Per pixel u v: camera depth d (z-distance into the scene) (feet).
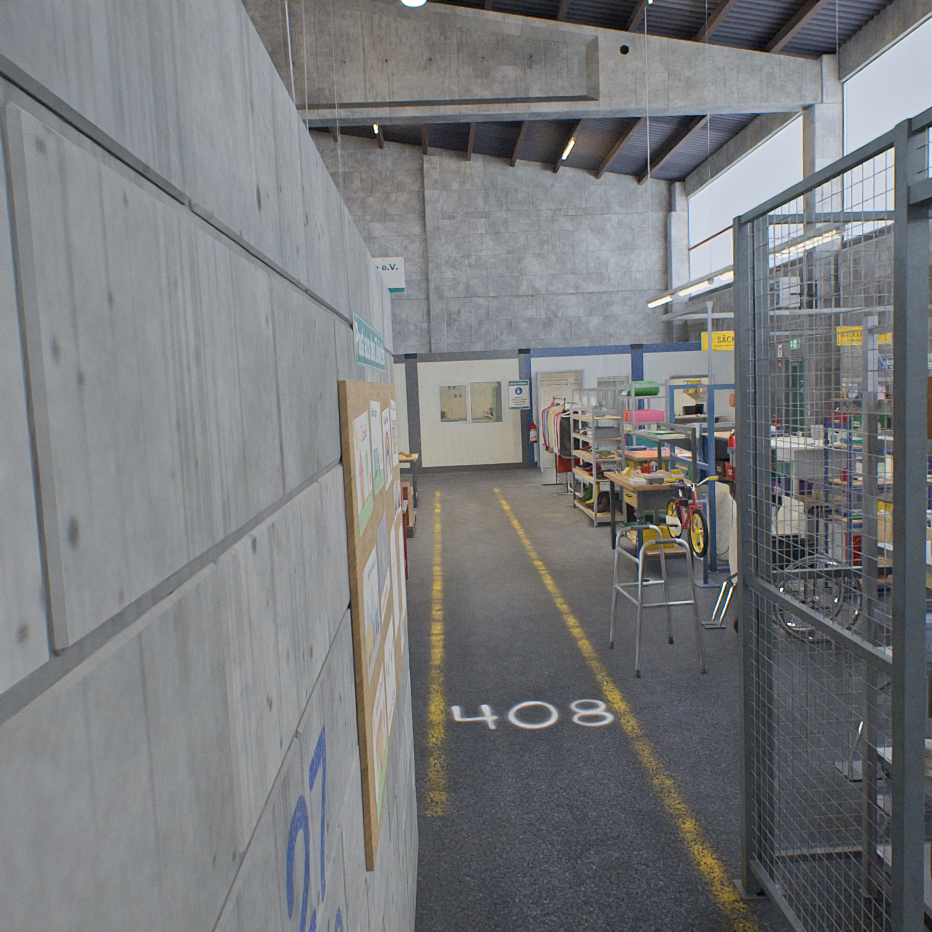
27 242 1.090
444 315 75.614
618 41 45.514
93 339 1.275
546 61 45.928
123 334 1.398
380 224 75.161
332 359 4.179
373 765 4.812
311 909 2.910
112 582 1.303
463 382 56.648
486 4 44.363
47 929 1.049
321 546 3.514
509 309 76.323
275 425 2.653
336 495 4.086
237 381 2.177
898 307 5.682
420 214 75.224
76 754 1.152
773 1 41.941
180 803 1.574
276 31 45.206
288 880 2.515
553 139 68.226
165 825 1.488
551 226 75.797
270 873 2.290
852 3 41.036
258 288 2.493
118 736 1.299
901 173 5.570
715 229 68.268
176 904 1.526
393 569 7.378
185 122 1.817
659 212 76.094
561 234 75.898
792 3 41.954
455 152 74.854
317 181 3.929
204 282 1.908
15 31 1.075
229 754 1.932
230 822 1.913
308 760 2.964
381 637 5.796
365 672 4.609
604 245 76.147
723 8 41.685
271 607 2.465
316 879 3.013
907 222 5.541
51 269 1.145
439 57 45.677
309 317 3.479
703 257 71.619
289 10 45.135
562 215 75.747
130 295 1.439
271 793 2.405
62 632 1.138
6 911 0.957
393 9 45.051
